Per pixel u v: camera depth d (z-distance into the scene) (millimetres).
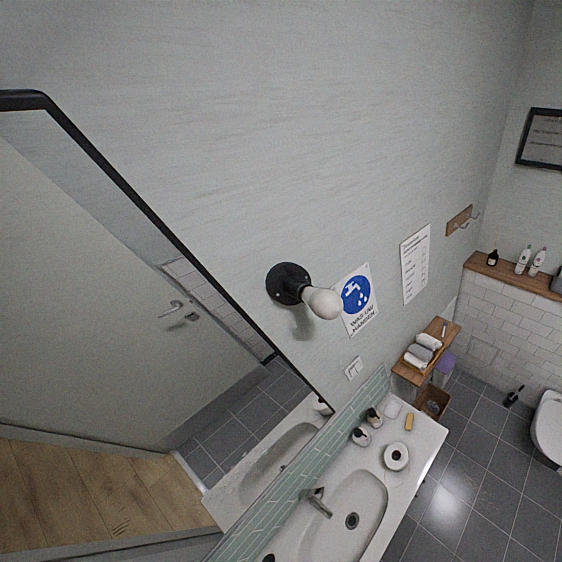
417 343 1155
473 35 570
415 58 458
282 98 309
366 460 1011
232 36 249
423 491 1639
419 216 731
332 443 923
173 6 212
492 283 1371
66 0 174
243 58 263
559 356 1470
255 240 358
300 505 904
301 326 517
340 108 378
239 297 376
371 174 494
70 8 176
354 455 1023
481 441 1867
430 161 651
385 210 583
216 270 332
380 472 982
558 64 804
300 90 322
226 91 263
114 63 200
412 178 617
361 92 396
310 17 296
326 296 375
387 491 945
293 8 279
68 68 185
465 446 1840
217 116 266
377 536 849
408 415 1113
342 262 536
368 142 452
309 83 327
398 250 716
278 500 761
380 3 359
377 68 401
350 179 455
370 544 835
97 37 189
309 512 890
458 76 591
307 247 441
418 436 1081
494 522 1535
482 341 1794
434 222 836
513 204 1183
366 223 546
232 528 631
